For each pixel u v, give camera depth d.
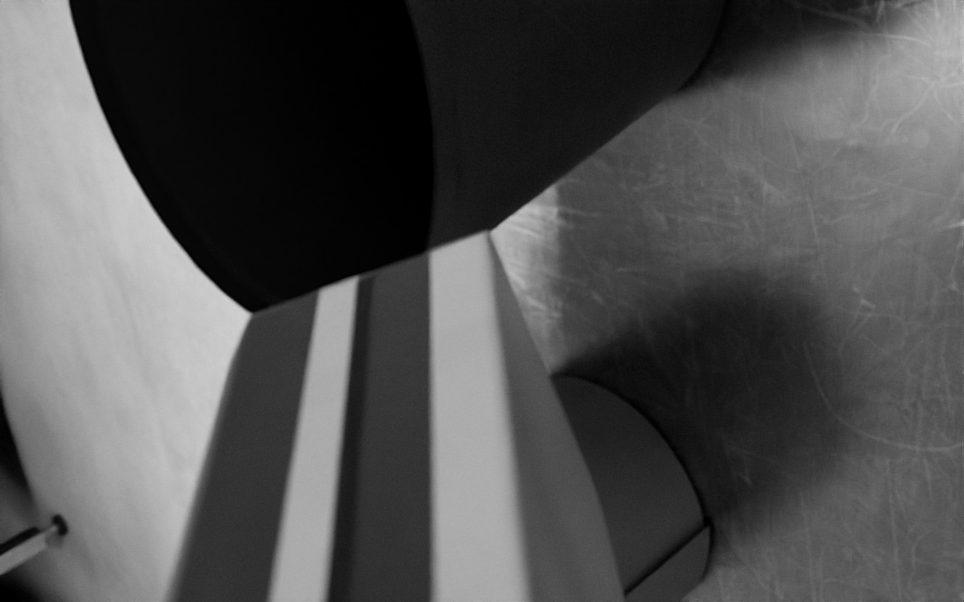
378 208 0.722
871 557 0.770
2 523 2.972
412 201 0.725
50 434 2.468
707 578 0.887
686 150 0.747
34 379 2.407
